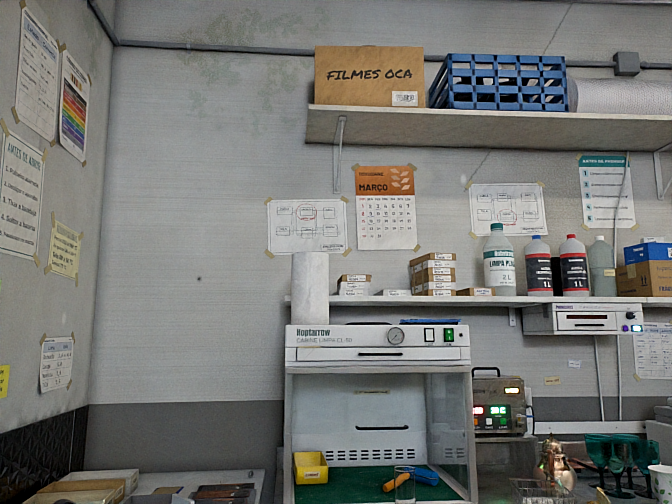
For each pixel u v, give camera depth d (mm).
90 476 1592
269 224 1954
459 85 1824
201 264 1908
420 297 1708
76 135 1668
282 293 1917
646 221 2100
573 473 1505
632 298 1775
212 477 1704
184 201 1941
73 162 1653
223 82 2034
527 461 1727
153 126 1979
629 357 1998
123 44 2007
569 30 2215
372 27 2134
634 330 1760
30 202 1384
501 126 1881
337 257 1959
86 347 1775
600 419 1948
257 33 2082
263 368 1866
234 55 2057
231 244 1930
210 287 1897
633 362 1996
